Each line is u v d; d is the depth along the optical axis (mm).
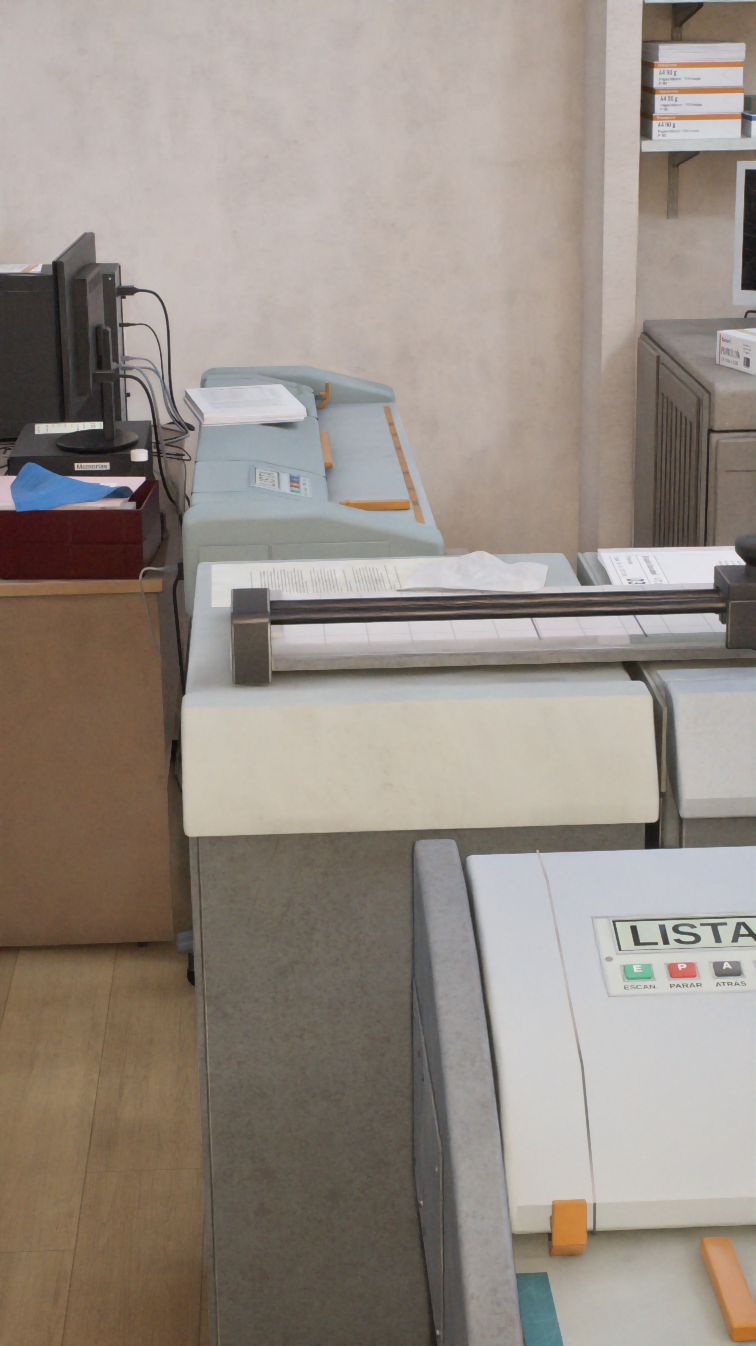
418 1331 2694
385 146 5800
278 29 5703
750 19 5751
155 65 5714
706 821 2521
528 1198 1896
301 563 3091
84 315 4547
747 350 4812
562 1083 1942
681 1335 1779
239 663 2551
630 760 2424
